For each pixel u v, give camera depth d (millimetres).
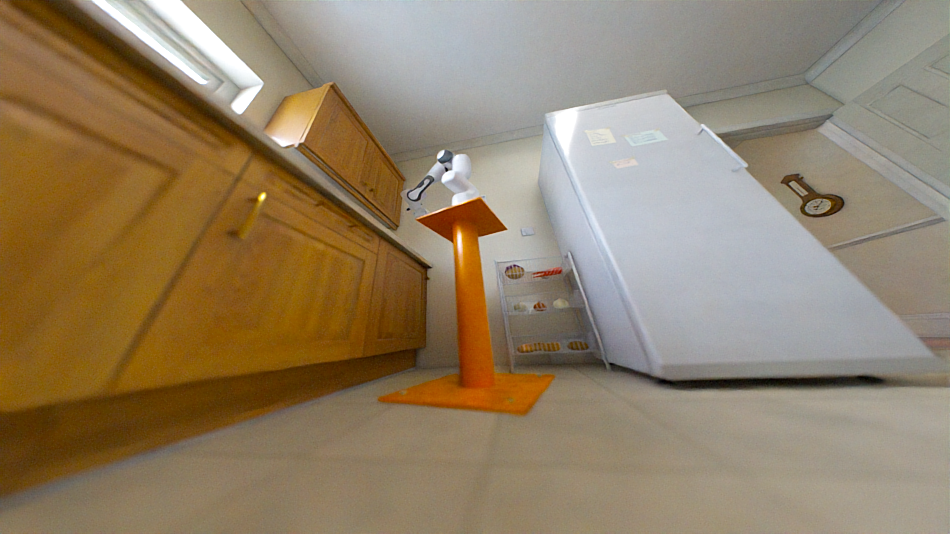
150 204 386
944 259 1367
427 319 1463
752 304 629
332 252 772
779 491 225
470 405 530
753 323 608
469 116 1956
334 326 721
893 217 1517
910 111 1315
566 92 1804
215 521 227
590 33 1453
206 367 414
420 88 1716
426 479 276
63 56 330
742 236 721
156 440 383
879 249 1597
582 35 1461
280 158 614
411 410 547
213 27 1046
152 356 356
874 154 1470
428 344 1385
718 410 440
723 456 288
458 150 2239
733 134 1731
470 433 399
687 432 358
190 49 1073
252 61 1204
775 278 648
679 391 579
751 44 1559
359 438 404
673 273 708
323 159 1157
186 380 387
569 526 198
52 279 292
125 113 374
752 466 265
